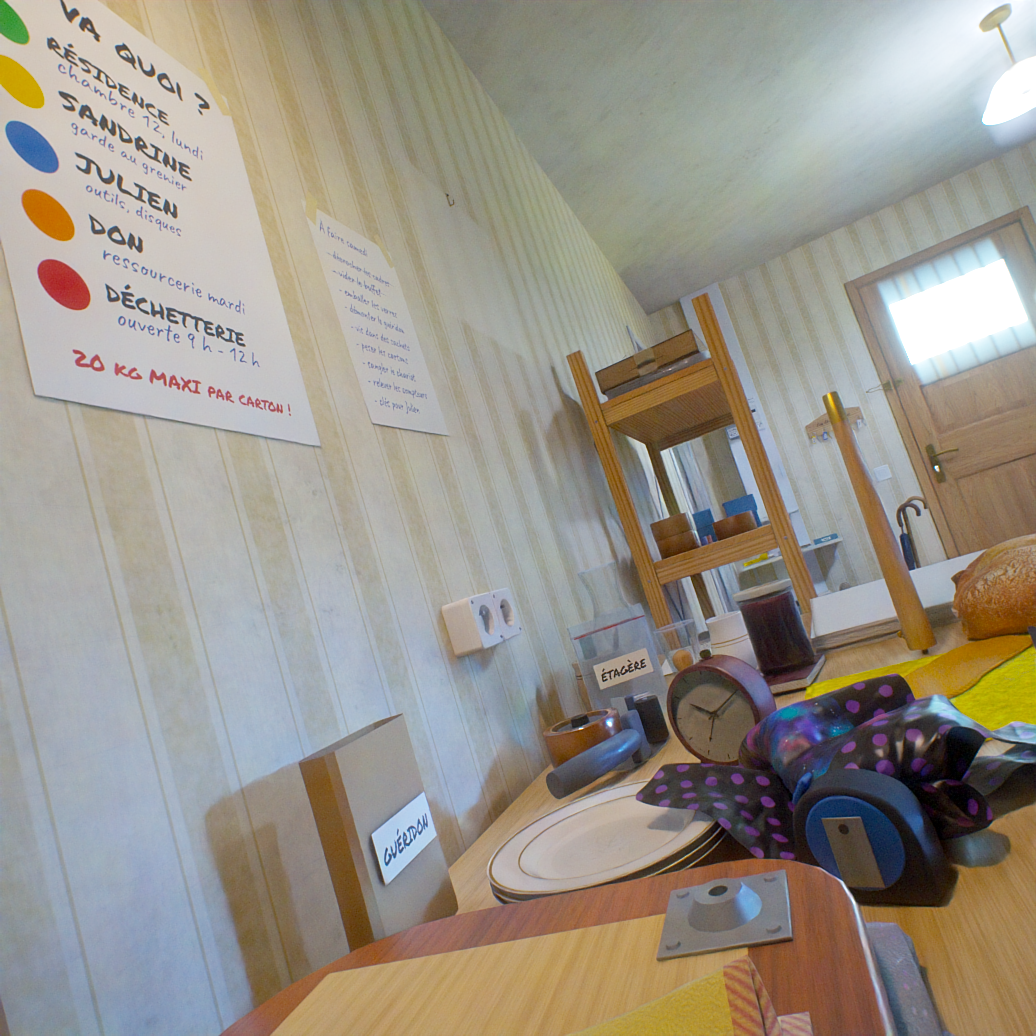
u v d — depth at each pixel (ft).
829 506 13.831
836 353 13.760
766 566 14.254
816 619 4.020
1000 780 1.540
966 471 13.009
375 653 2.336
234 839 1.615
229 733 1.699
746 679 2.177
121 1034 1.270
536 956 1.061
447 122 5.356
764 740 1.855
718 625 3.648
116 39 2.149
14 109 1.717
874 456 13.543
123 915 1.340
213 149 2.426
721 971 0.758
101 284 1.785
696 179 10.121
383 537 2.615
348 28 4.053
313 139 3.169
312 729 1.957
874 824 1.237
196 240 2.184
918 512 12.131
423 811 1.823
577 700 3.879
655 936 1.007
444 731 2.562
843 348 13.716
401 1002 1.056
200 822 1.551
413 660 2.529
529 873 1.694
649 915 1.074
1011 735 1.626
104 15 2.135
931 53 8.937
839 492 13.766
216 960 1.480
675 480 10.516
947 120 10.819
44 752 1.307
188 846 1.507
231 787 1.654
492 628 2.923
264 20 3.112
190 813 1.536
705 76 7.952
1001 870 1.243
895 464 13.418
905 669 2.687
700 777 1.801
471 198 5.272
